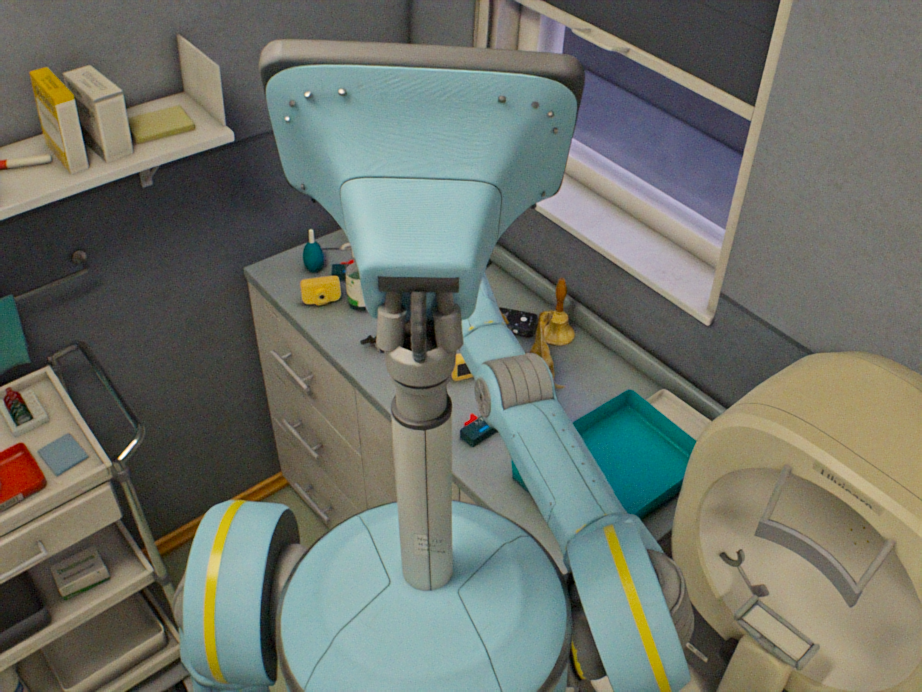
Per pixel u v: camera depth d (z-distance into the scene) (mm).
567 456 1146
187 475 2237
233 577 871
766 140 1541
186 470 2226
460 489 1687
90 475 1491
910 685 1210
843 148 1447
